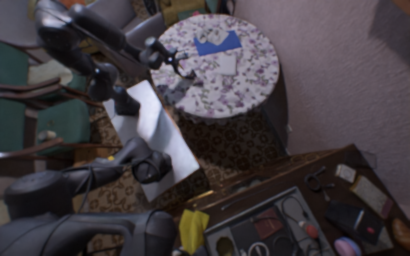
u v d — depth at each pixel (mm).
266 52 1188
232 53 1179
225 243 591
